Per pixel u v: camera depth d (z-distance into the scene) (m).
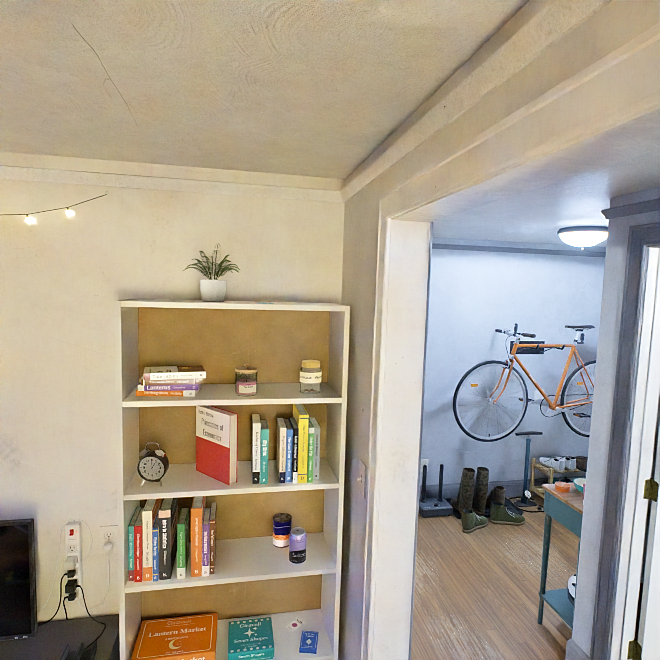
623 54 0.506
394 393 1.369
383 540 1.410
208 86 1.042
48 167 1.671
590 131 0.570
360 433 1.616
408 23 0.771
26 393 1.732
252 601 1.956
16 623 1.618
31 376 1.730
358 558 1.624
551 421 4.241
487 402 3.806
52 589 1.822
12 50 0.905
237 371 1.644
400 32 0.799
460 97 0.880
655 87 0.474
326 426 1.943
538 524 3.729
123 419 1.541
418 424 1.394
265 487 1.648
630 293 1.959
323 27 0.791
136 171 1.730
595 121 0.550
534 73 0.687
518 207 2.391
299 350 1.887
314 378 1.691
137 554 1.608
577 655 2.236
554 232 3.312
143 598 1.862
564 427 4.275
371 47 0.851
